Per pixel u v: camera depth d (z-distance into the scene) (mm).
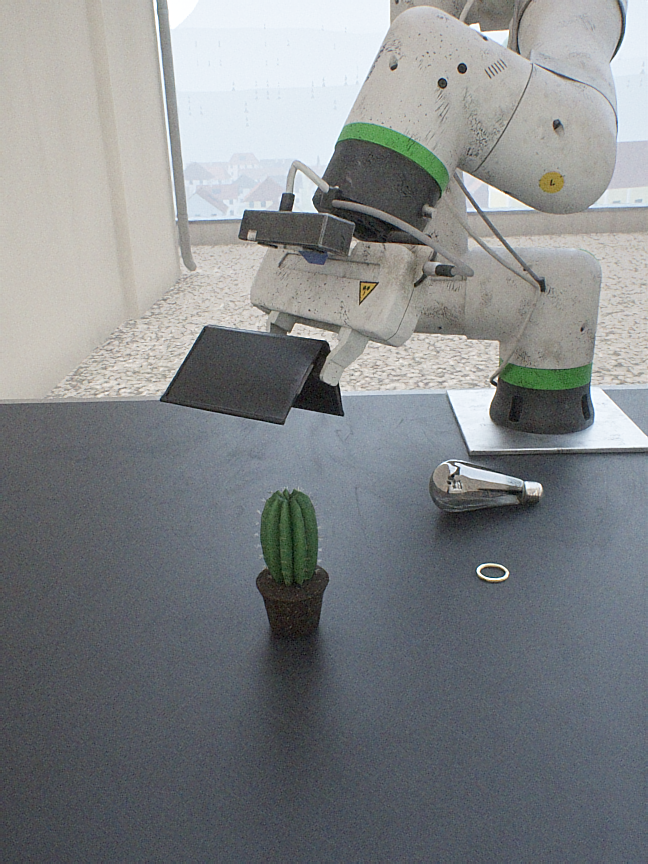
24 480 1050
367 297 610
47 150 3912
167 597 779
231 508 954
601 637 697
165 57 5965
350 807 534
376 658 680
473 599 759
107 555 859
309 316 660
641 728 593
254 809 535
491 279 1080
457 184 1080
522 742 584
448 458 1073
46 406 1329
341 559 835
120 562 844
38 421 1262
